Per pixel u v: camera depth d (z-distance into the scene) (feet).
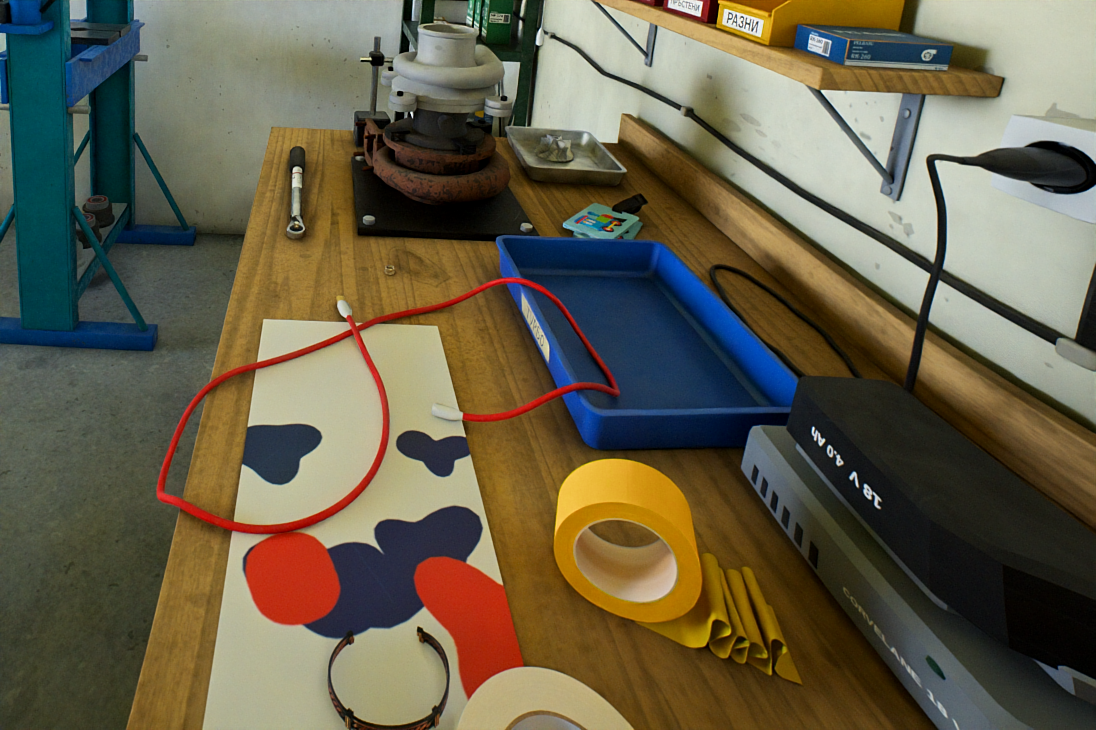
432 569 1.503
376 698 1.249
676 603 1.374
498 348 2.320
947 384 2.055
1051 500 1.895
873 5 2.300
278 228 3.071
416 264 2.827
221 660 1.296
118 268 8.023
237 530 1.571
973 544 1.296
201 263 8.209
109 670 3.825
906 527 1.363
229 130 8.647
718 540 1.607
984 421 1.980
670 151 3.770
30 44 5.994
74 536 4.609
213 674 1.273
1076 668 1.304
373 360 2.213
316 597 1.427
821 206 2.680
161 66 8.468
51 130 6.158
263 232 3.029
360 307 2.513
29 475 5.089
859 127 2.555
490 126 3.443
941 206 1.768
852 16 2.309
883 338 2.252
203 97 8.554
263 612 1.389
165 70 8.479
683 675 1.342
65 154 6.206
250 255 2.833
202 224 8.911
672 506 1.391
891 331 2.223
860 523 1.502
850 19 2.311
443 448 1.864
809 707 1.351
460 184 3.116
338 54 8.449
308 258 2.831
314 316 2.446
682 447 1.879
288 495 1.690
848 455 1.473
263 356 2.207
